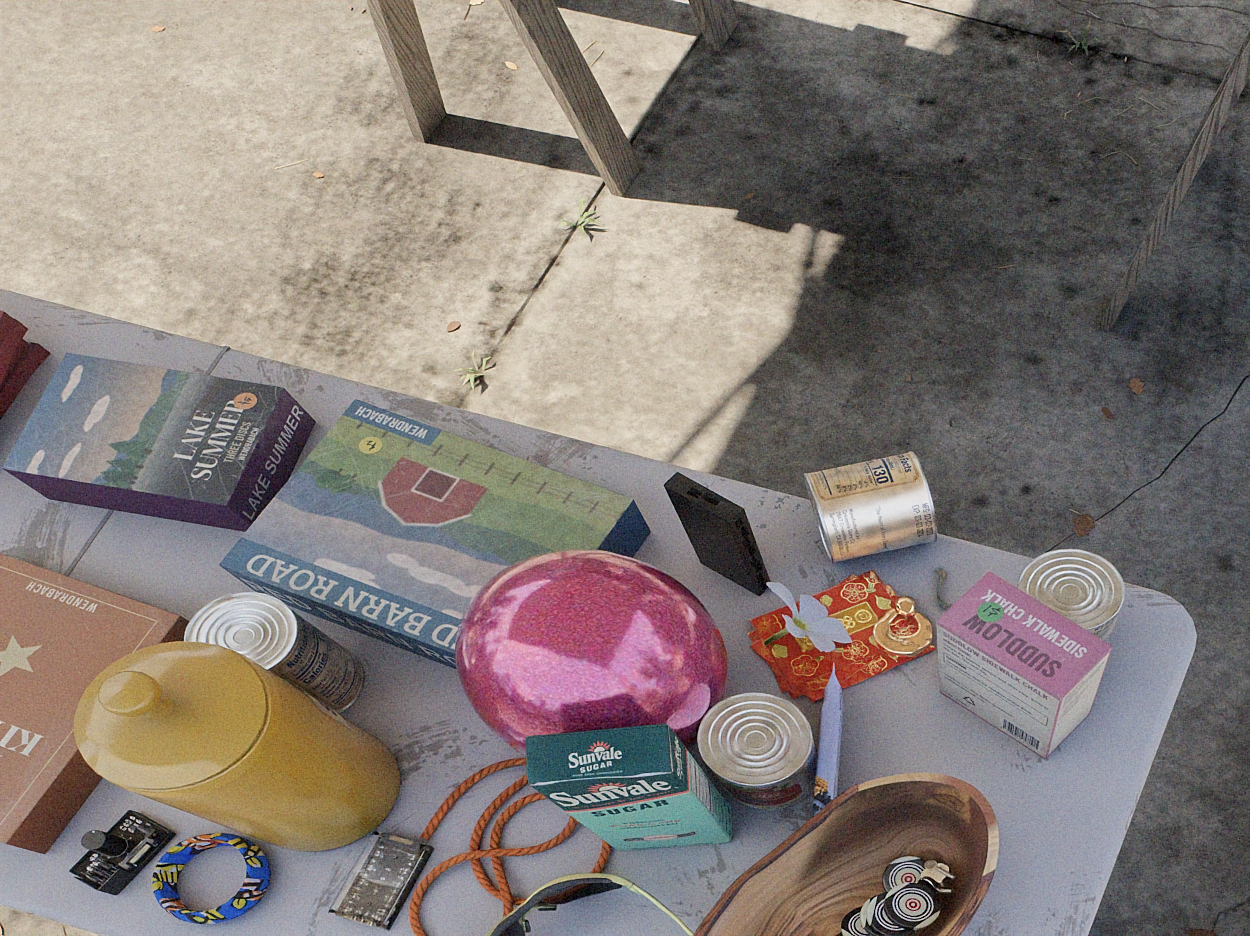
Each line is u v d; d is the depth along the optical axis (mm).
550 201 1881
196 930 787
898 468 810
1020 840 817
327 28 1976
